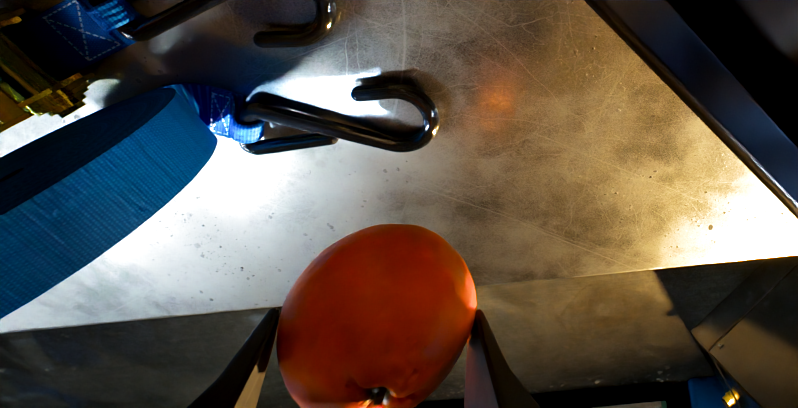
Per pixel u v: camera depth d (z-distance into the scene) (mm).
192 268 259
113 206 147
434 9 195
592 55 208
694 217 255
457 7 195
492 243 259
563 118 222
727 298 1357
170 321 1566
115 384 1714
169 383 1722
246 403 123
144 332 1587
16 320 274
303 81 208
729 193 248
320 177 233
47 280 136
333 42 200
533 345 1695
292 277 265
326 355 128
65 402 1754
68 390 1720
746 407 1251
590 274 273
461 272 155
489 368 142
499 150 230
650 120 225
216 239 250
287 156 227
